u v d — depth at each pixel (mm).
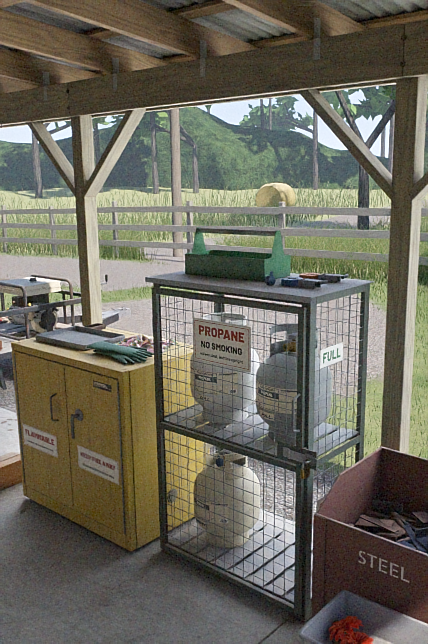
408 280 2610
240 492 2952
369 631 2252
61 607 2732
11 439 4526
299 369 2399
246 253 2941
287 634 2550
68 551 3145
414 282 2653
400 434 2748
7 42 2990
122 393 2936
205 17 3010
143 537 3141
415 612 2202
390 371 2726
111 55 3430
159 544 3193
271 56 2800
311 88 2722
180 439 3124
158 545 3185
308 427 2448
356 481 2611
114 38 3410
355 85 2709
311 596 2682
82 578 2929
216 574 2882
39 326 5506
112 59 3436
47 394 3328
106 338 3524
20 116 4048
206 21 3093
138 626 2608
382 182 2608
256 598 2771
